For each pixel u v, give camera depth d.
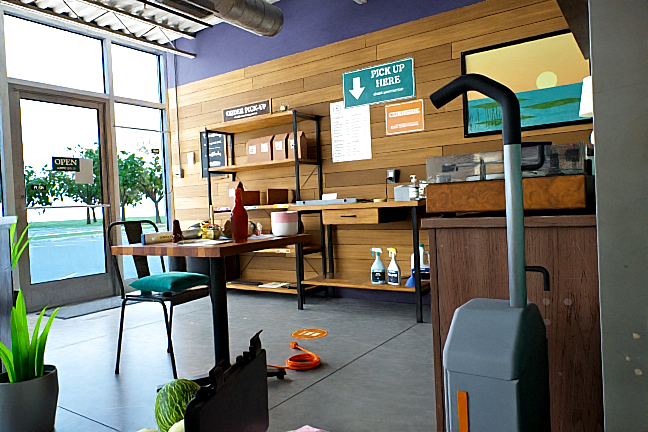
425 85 3.950
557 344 0.957
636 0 0.231
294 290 4.352
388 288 3.597
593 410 0.925
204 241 2.229
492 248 1.022
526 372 0.751
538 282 0.972
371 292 4.323
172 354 2.477
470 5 3.713
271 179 4.950
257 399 1.485
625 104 0.235
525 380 0.743
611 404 0.244
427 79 3.938
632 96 0.233
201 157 5.530
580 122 3.292
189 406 1.121
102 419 2.081
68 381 2.579
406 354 2.762
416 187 3.505
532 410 0.779
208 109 5.447
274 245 2.237
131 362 2.856
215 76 5.359
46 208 4.596
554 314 0.958
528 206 0.982
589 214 0.925
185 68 5.643
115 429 1.981
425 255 3.837
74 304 4.807
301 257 4.287
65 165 4.807
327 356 2.794
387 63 4.135
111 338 3.429
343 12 4.372
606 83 0.239
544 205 0.964
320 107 4.560
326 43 4.492
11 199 4.374
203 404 1.143
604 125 0.240
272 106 4.901
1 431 1.905
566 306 0.945
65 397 2.354
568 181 0.938
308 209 3.946
